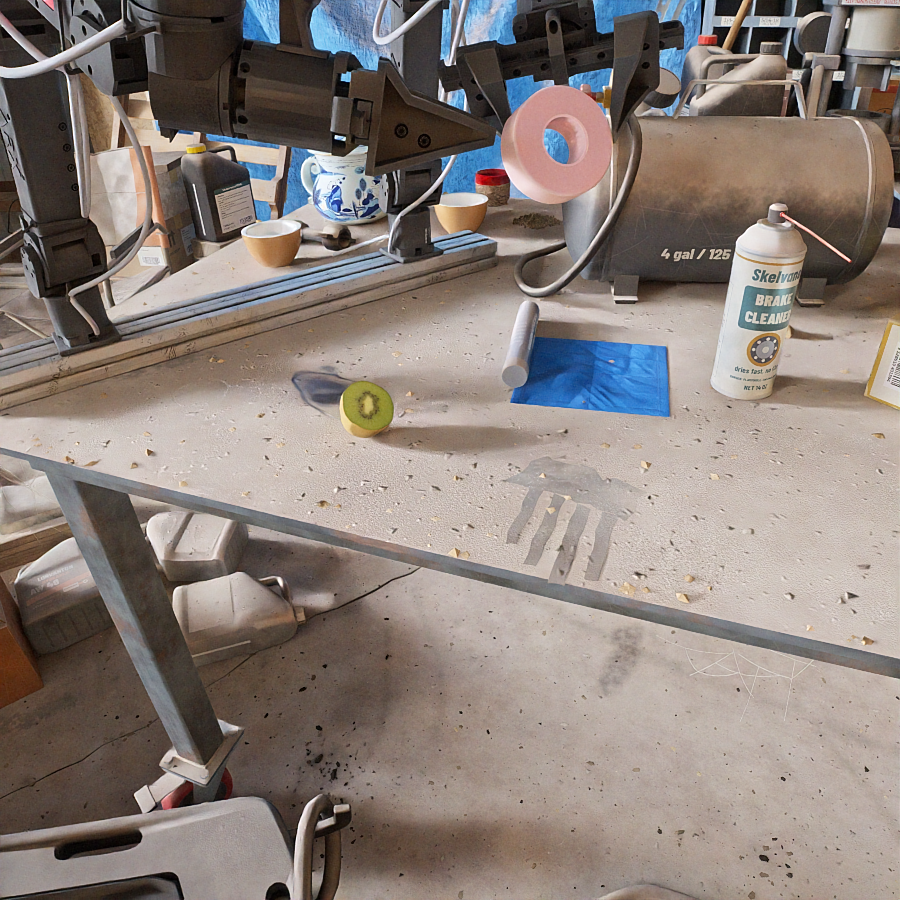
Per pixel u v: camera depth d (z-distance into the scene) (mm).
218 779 1205
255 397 764
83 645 1600
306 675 1515
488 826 1225
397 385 774
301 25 383
